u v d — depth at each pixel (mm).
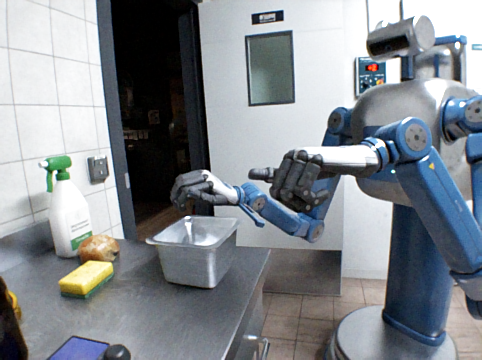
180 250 541
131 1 3515
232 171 1939
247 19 1711
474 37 1559
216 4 1733
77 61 905
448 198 491
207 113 1895
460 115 723
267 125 1819
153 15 3721
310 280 1969
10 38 673
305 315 1785
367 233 2077
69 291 536
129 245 793
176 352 392
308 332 1629
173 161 4747
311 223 1186
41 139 787
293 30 1664
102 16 993
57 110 838
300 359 1431
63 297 539
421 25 775
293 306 1888
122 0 3451
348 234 2119
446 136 787
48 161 674
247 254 694
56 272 645
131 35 3874
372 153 466
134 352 393
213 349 396
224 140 1906
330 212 1839
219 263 556
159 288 565
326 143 1163
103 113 1033
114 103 1079
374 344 1131
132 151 4916
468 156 684
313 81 1699
